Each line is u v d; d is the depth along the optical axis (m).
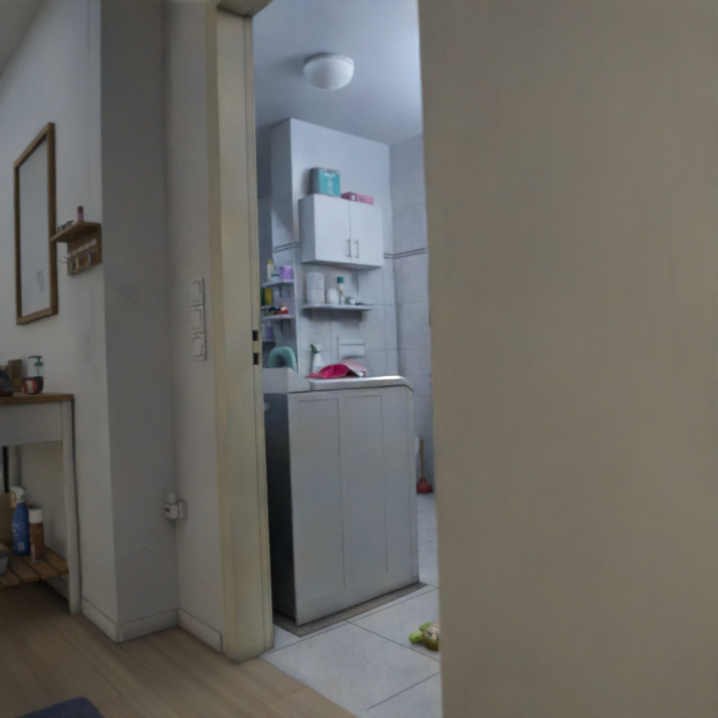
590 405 0.949
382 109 3.917
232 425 1.878
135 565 2.079
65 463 2.274
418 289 4.404
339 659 1.877
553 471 1.000
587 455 0.955
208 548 2.001
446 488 1.170
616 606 0.923
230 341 1.880
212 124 1.893
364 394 2.339
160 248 2.167
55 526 2.545
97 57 2.055
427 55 1.175
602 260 0.928
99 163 2.047
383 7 2.761
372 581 2.343
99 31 2.040
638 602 0.897
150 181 2.146
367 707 1.599
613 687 0.927
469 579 1.133
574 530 0.974
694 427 0.835
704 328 0.822
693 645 0.838
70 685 1.741
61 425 2.272
